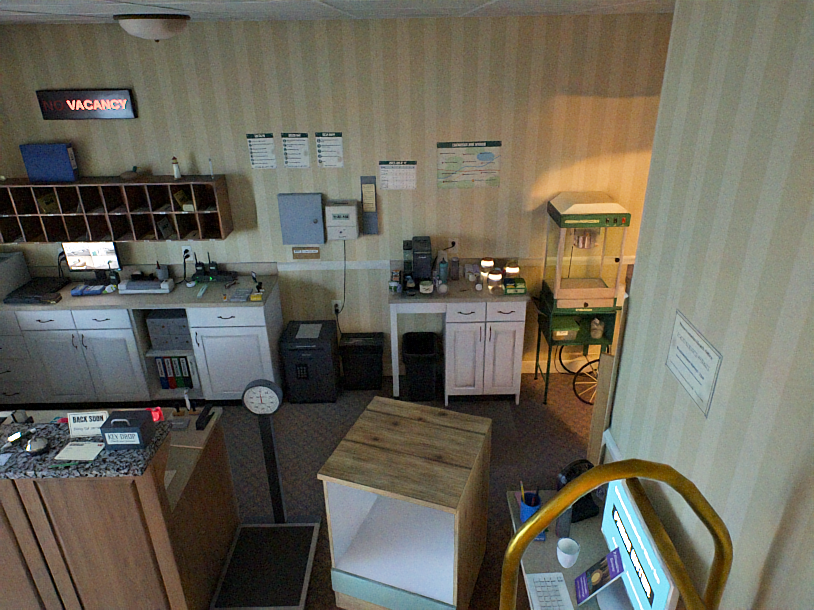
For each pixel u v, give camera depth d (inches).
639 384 79.88
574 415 161.59
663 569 62.22
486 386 163.04
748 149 53.17
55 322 153.31
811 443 45.49
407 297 151.10
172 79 145.07
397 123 150.01
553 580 78.25
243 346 156.92
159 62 143.37
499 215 160.77
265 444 115.84
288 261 166.11
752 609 54.01
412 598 98.68
